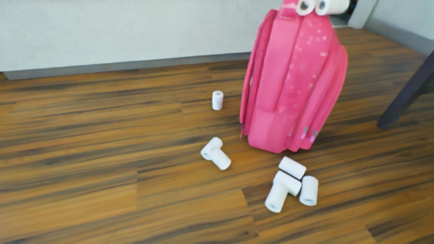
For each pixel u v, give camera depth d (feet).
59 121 2.724
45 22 2.907
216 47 3.853
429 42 4.781
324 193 2.093
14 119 2.720
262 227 1.823
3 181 2.054
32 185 2.034
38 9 2.790
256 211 1.928
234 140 2.592
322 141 2.638
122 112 2.910
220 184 2.123
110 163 2.263
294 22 1.658
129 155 2.354
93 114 2.854
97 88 3.328
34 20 2.859
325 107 1.922
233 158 2.380
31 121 2.704
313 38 1.600
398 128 2.884
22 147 2.380
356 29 6.155
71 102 3.033
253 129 2.269
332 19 6.858
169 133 2.639
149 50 3.560
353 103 3.294
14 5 2.697
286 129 2.115
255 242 1.730
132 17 3.151
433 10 4.654
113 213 1.863
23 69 3.241
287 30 1.647
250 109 2.204
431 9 4.685
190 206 1.939
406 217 1.941
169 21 3.329
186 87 3.452
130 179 2.126
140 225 1.795
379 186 2.179
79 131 2.604
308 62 1.649
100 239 1.702
